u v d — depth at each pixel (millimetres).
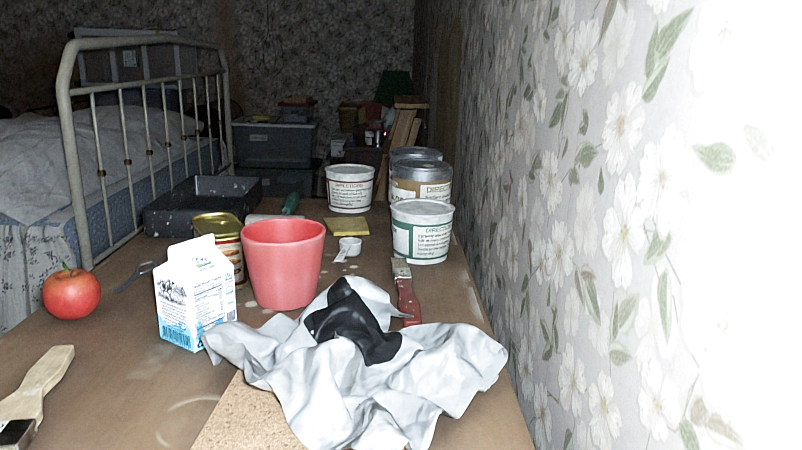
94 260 1604
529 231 650
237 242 735
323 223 1055
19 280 1533
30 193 1563
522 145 695
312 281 704
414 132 2314
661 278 338
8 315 1528
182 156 2400
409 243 862
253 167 3839
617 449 394
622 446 386
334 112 4188
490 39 937
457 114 1355
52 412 496
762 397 246
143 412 501
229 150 2955
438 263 878
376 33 4024
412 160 1036
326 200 1213
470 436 486
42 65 4039
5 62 4027
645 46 368
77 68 4051
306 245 671
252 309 703
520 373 674
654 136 352
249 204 1070
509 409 525
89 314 674
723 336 275
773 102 244
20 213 1494
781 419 234
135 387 536
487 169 932
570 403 494
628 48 394
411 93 3008
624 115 398
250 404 513
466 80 1212
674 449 318
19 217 1486
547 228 578
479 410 522
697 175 302
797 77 230
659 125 346
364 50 4058
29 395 497
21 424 457
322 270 833
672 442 320
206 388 539
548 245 573
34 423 463
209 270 599
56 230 1510
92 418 491
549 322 562
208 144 2761
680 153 320
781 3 241
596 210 445
